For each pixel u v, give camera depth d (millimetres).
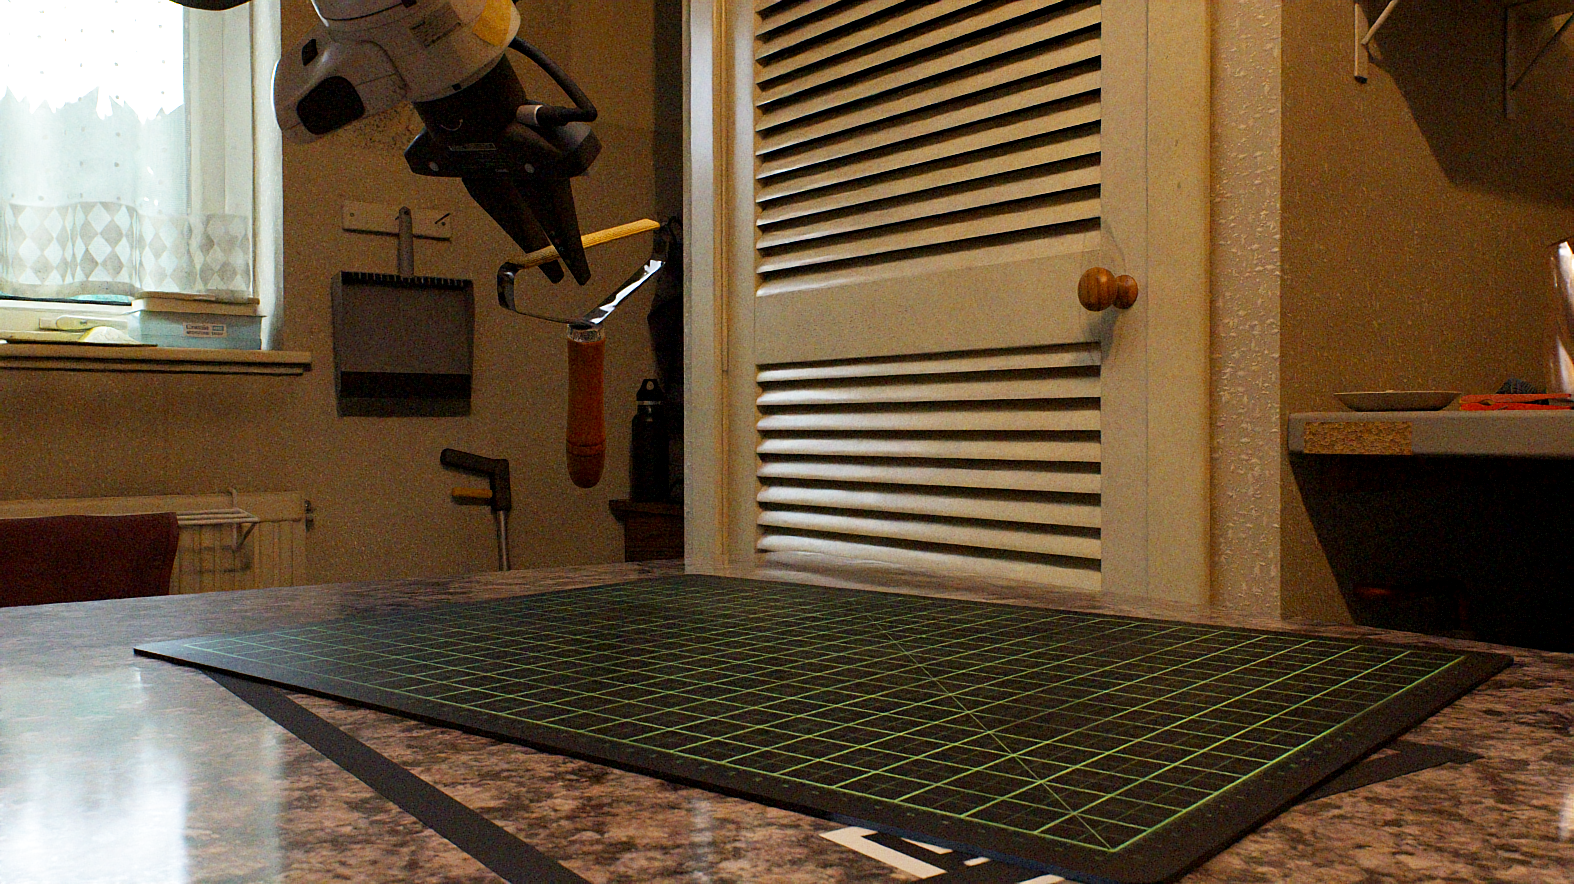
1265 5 1113
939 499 1441
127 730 538
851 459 1574
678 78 2765
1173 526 1159
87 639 770
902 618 817
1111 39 1234
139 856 381
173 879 361
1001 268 1349
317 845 389
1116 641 729
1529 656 701
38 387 2059
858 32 1555
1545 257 1017
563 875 361
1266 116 1113
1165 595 1166
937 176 1435
